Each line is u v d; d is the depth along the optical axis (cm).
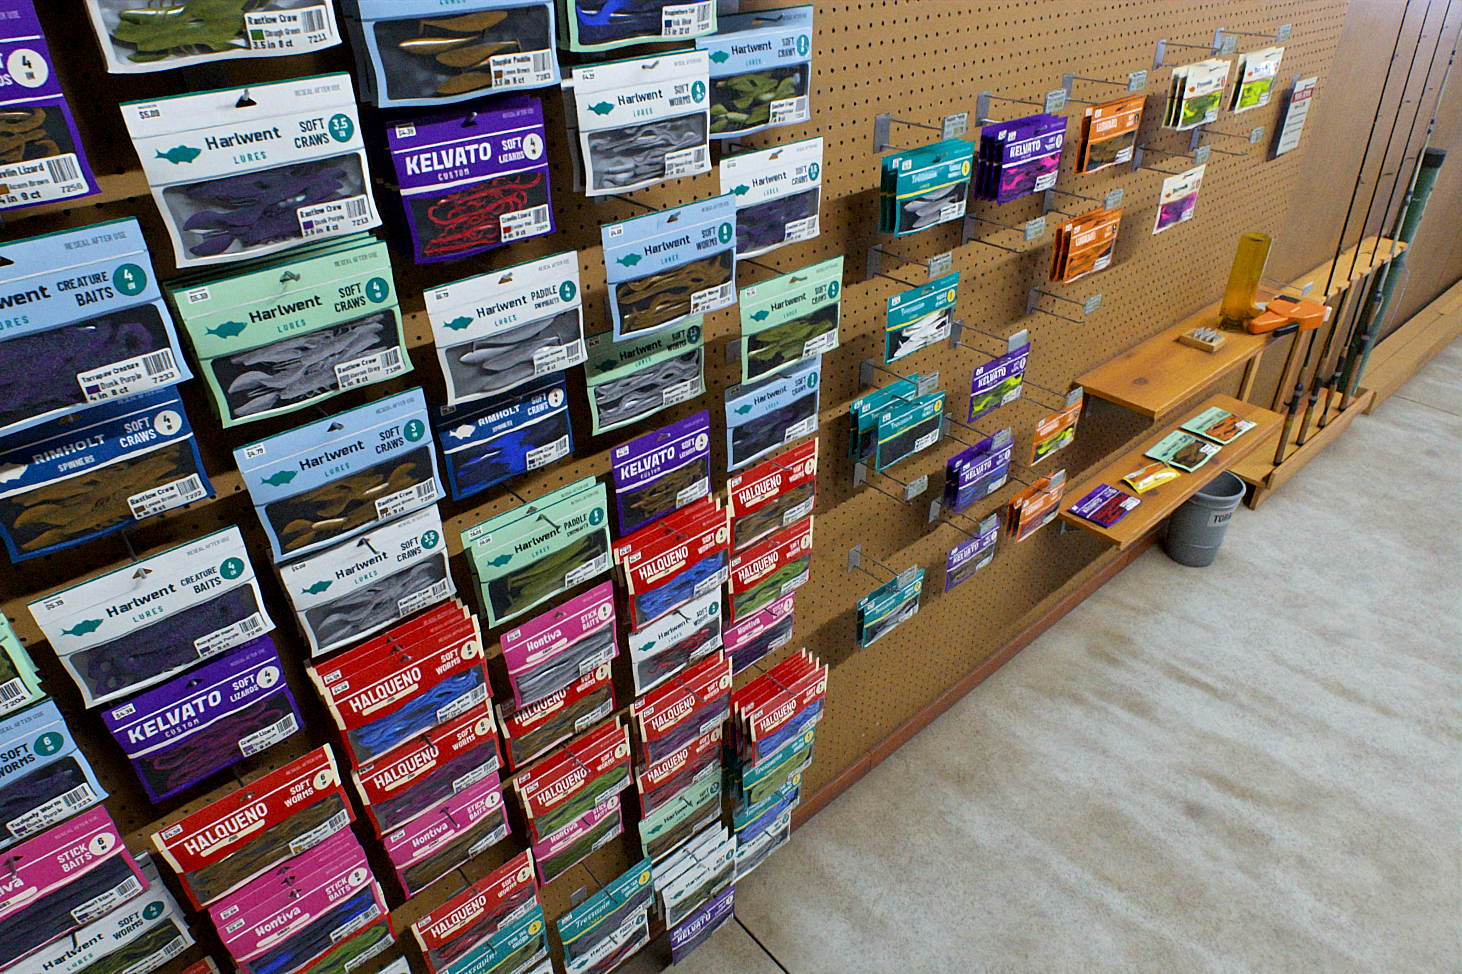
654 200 117.3
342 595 100.7
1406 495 324.5
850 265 147.4
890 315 141.6
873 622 177.1
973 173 158.9
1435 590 280.9
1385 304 345.6
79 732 96.2
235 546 89.2
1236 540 304.8
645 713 142.6
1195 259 235.4
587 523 117.8
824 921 195.6
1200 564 292.4
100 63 74.9
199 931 116.6
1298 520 313.4
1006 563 234.1
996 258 174.4
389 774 115.1
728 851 176.8
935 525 201.2
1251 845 208.2
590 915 153.3
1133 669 256.0
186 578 87.0
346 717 104.7
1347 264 311.7
